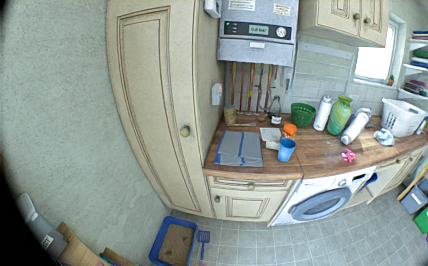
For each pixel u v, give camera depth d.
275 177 0.474
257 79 0.970
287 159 0.537
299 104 0.971
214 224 0.779
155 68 0.376
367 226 0.554
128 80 0.392
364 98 0.990
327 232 0.643
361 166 0.466
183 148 0.479
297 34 0.851
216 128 0.771
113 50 0.353
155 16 0.328
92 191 0.233
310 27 0.602
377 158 0.483
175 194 0.635
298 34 0.851
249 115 0.973
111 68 0.376
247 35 0.593
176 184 0.586
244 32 0.589
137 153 0.522
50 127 0.134
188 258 0.424
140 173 0.561
